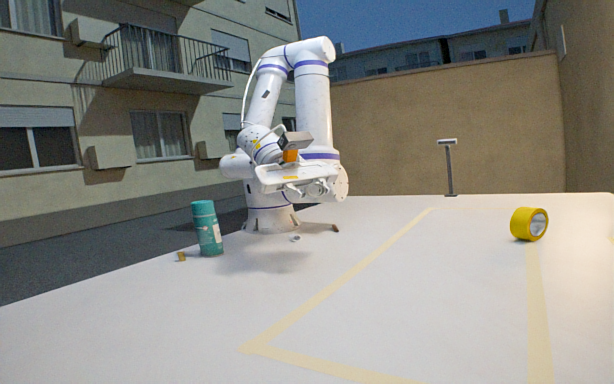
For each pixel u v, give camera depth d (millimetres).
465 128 3792
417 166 4190
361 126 4443
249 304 610
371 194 4587
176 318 564
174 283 748
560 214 1036
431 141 4032
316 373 382
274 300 622
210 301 635
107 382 378
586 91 2215
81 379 384
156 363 421
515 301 505
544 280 566
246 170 1010
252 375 387
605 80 1764
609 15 1525
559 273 586
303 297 625
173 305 622
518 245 783
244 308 594
